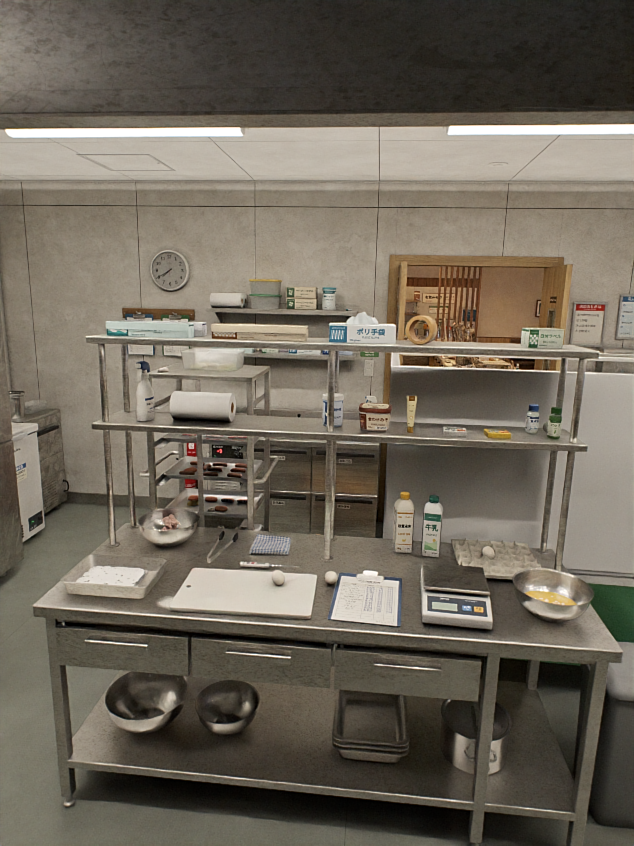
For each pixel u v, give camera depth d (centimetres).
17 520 360.0
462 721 200.7
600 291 413.9
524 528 235.3
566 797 187.3
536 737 212.8
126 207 436.2
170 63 60.0
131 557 206.9
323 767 197.2
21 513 398.6
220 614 179.8
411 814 202.8
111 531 225.2
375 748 195.2
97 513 472.2
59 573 370.5
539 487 230.9
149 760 198.6
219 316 437.6
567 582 189.7
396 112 55.1
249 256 434.4
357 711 218.4
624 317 415.5
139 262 444.8
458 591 180.1
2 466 343.1
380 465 457.2
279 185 421.3
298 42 58.4
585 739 175.7
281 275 434.9
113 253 444.6
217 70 59.7
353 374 445.2
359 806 205.5
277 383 452.9
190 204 430.8
